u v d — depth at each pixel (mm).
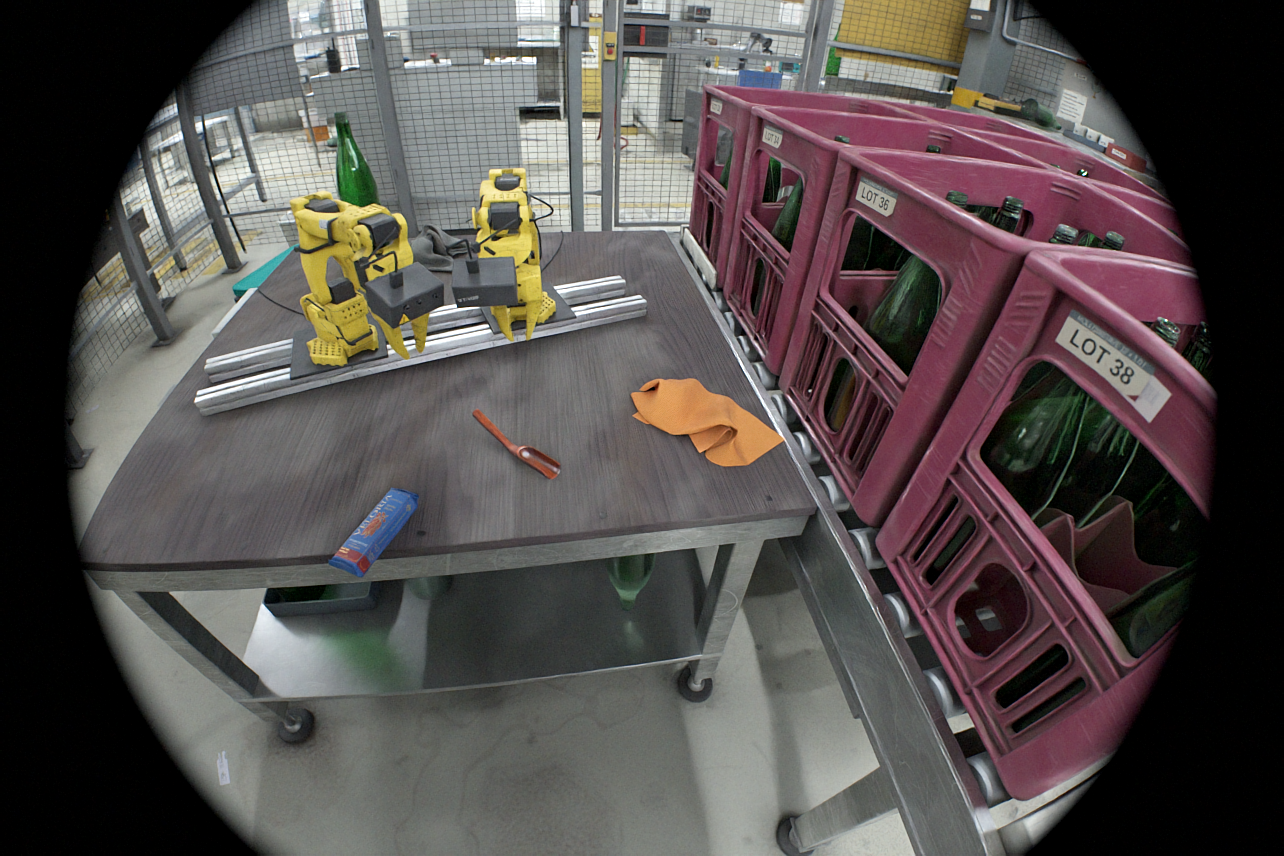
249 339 844
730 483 635
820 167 601
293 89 2089
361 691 805
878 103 1016
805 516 631
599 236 1255
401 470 626
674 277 1090
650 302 997
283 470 614
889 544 529
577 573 1010
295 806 810
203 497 570
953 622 449
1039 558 345
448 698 1004
